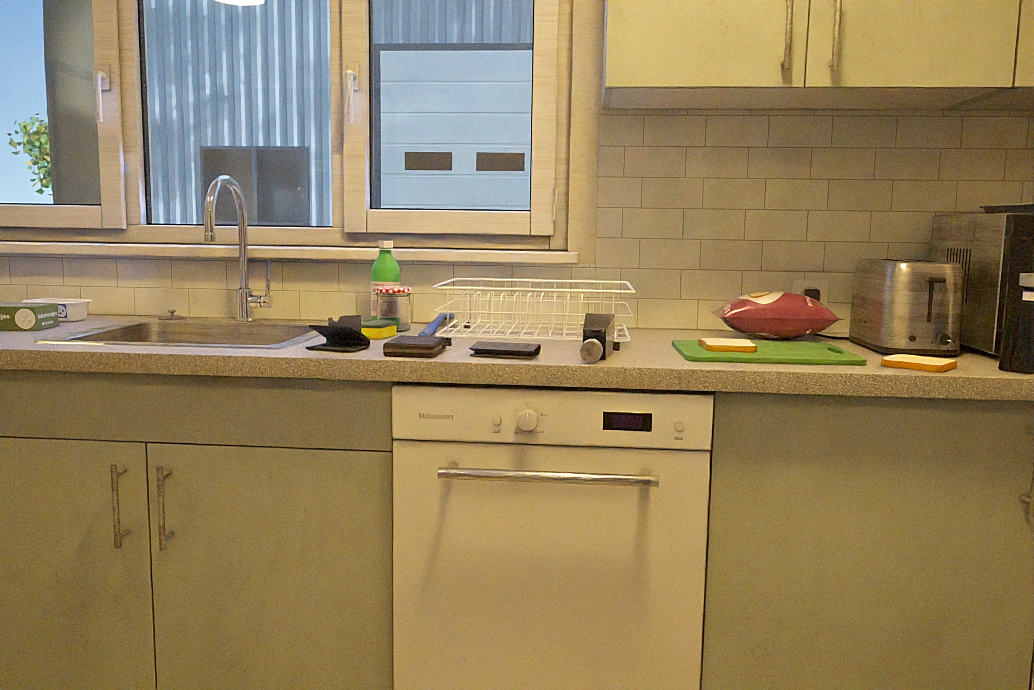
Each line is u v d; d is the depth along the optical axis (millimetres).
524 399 1574
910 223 2058
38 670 1774
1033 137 2009
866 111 2034
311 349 1689
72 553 1733
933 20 1692
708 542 1614
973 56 1694
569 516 1600
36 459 1713
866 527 1583
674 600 1603
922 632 1600
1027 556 1564
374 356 1623
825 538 1593
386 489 1656
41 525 1731
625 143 2093
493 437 1589
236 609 1717
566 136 2191
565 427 1574
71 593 1745
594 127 2099
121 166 2286
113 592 1736
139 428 1685
